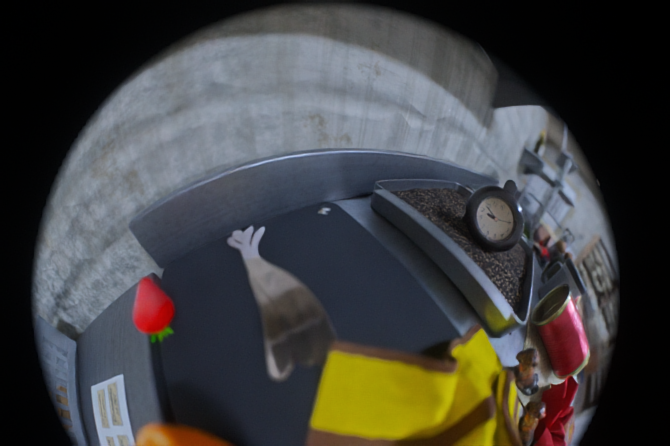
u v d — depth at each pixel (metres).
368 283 0.152
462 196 0.298
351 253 0.171
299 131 0.146
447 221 0.207
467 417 0.072
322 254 0.168
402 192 0.240
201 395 0.092
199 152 0.108
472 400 0.078
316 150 0.162
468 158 0.301
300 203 0.209
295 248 0.171
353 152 0.176
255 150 0.143
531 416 0.053
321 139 0.166
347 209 0.224
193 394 0.092
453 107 0.143
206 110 0.074
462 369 0.100
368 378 0.106
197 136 0.092
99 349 0.085
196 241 0.165
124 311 0.121
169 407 0.094
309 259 0.164
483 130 0.206
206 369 0.104
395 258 0.171
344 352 0.112
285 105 0.110
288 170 0.162
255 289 0.138
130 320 0.117
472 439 0.051
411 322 0.133
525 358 0.082
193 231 0.154
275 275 0.141
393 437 0.083
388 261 0.168
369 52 0.057
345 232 0.189
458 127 0.193
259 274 0.141
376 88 0.114
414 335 0.127
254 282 0.142
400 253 0.182
